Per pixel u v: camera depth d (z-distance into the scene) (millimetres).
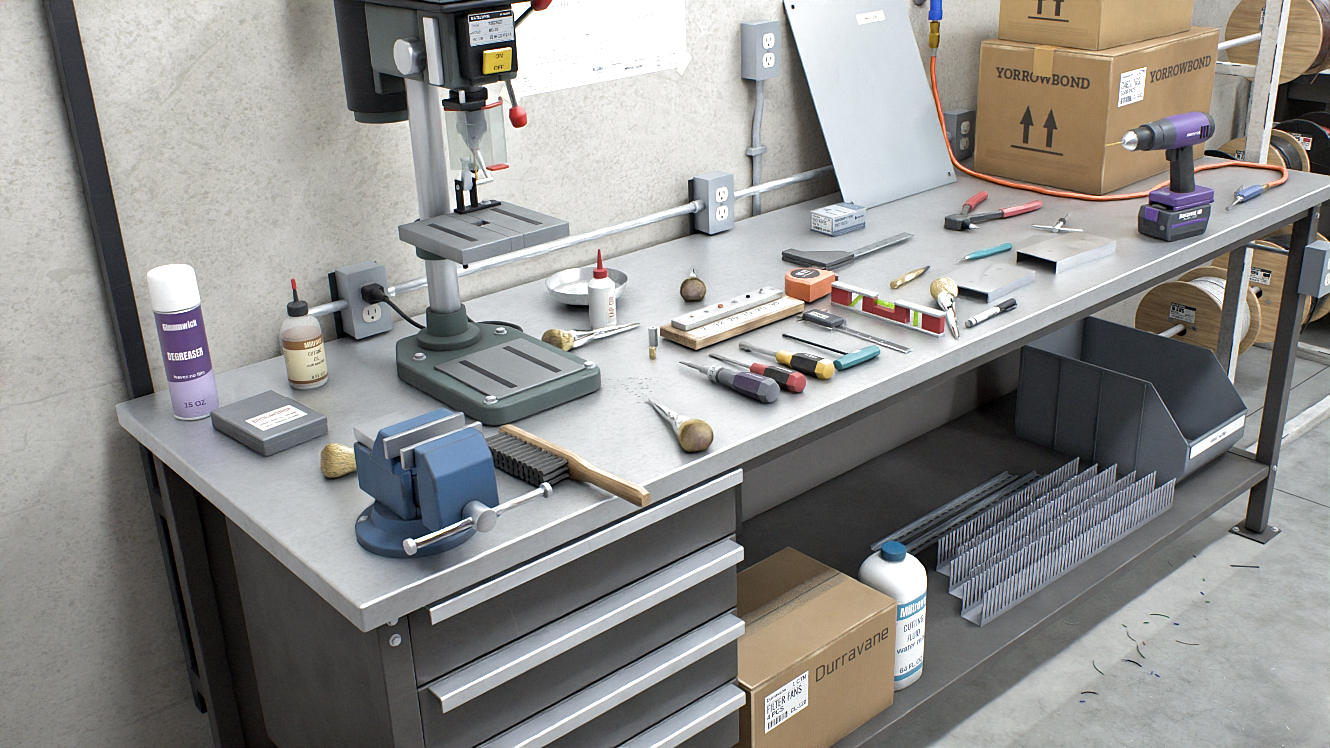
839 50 2764
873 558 2312
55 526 1981
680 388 1915
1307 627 2824
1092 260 2388
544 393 1846
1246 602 2920
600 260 2118
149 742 2191
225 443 1797
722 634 1840
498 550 1510
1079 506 2808
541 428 1805
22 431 1909
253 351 2119
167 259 1982
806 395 1876
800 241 2561
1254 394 3944
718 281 2356
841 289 2194
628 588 1727
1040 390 3196
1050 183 2862
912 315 2160
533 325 2181
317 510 1608
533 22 2300
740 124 2707
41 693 2040
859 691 2229
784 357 1972
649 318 2192
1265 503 3143
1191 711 2576
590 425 1808
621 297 2295
